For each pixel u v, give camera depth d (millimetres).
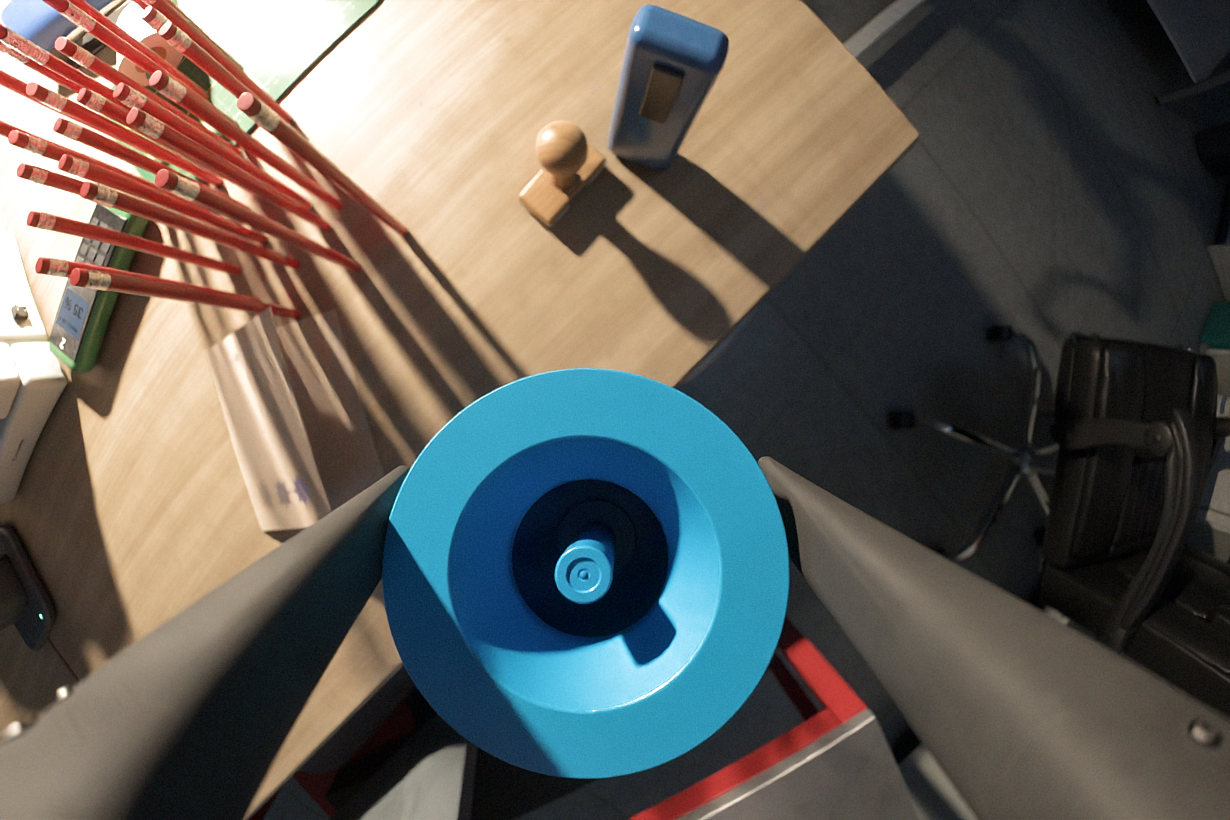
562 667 90
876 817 465
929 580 58
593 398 88
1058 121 1174
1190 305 1309
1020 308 1209
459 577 86
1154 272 1269
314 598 61
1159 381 738
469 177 335
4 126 141
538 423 88
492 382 351
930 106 1124
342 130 320
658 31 209
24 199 277
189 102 162
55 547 317
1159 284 1276
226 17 293
